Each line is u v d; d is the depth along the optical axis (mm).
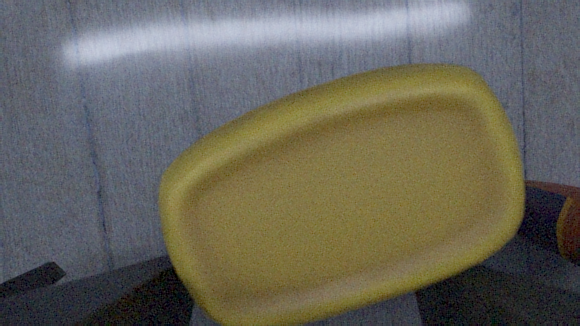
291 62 226
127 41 226
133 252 241
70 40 227
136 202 237
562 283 239
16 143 234
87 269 242
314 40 225
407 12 222
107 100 230
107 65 228
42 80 230
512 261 238
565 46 223
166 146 233
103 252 241
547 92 226
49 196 237
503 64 225
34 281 129
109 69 228
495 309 72
